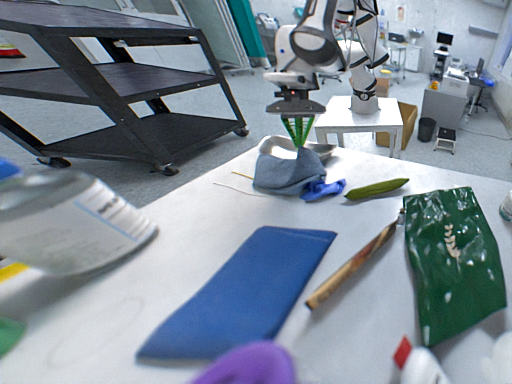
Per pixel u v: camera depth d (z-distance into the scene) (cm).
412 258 35.5
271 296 28.1
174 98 190.2
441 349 27.7
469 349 28.3
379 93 264.0
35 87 84.3
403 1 503.4
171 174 116.4
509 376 25.1
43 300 24.0
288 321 26.9
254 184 43.4
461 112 222.8
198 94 206.2
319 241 35.9
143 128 99.2
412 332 28.6
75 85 91.5
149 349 22.0
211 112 182.9
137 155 107.6
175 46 211.3
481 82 277.5
